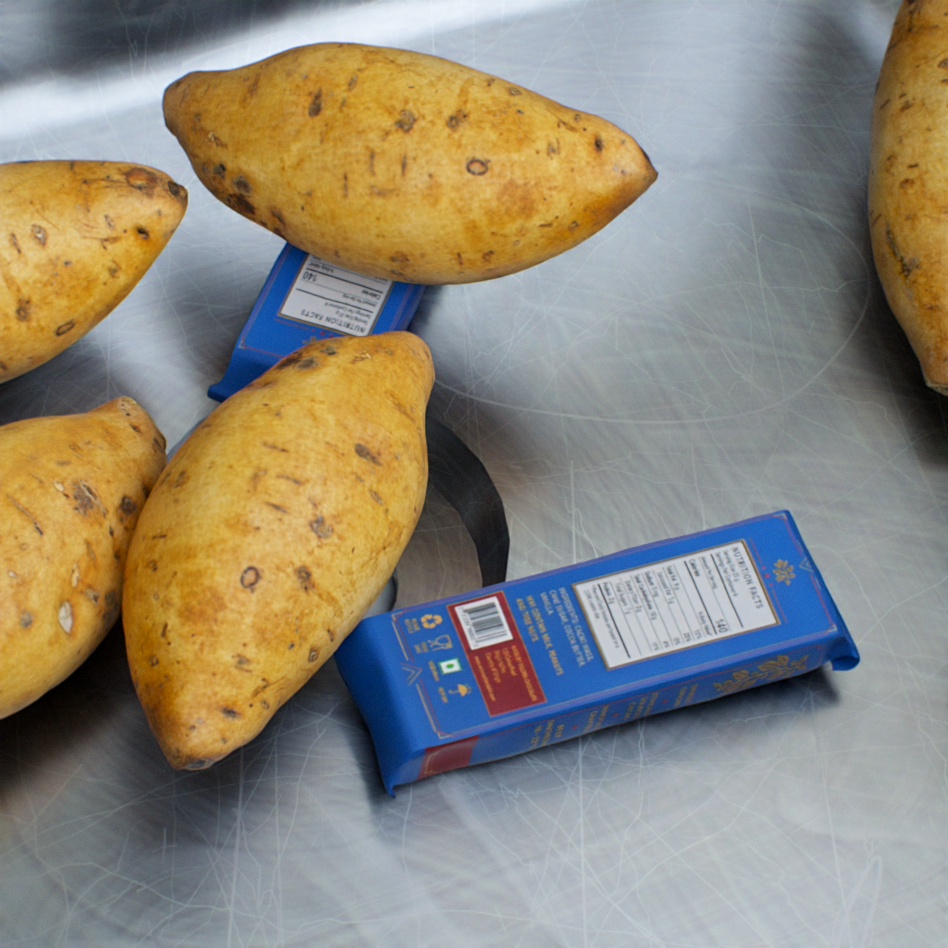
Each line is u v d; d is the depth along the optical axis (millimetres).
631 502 642
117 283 611
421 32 711
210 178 625
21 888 569
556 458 646
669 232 689
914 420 666
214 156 621
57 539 564
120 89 685
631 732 608
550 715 583
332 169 605
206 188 632
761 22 733
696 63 722
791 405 664
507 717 581
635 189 609
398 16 710
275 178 612
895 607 635
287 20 699
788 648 600
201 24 688
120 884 572
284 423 571
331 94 609
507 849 588
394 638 586
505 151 601
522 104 608
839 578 638
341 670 595
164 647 553
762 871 593
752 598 604
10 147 674
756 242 691
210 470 564
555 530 636
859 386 670
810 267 688
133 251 609
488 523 646
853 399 667
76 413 636
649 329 671
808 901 591
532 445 648
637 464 648
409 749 574
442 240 605
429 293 668
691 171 701
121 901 570
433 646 586
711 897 588
